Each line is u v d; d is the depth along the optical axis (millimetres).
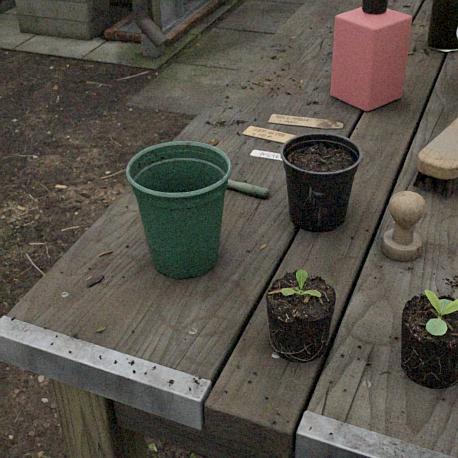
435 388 588
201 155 733
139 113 2872
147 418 724
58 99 3028
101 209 2296
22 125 2833
